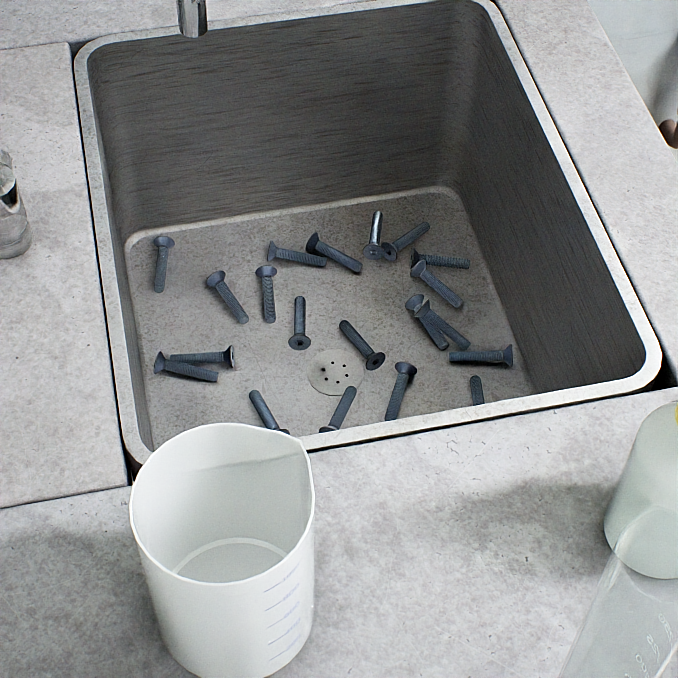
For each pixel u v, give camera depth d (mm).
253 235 1344
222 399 1208
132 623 778
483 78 1217
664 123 1718
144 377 1222
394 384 1222
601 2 1517
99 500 832
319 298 1290
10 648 766
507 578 800
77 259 966
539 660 766
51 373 898
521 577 801
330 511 829
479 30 1196
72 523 821
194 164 1280
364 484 843
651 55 1611
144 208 1316
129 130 1222
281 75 1208
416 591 794
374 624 779
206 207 1336
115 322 927
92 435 865
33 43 1131
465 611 786
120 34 1137
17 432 865
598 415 881
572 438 868
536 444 865
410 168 1358
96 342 916
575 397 889
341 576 800
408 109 1284
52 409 878
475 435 869
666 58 1621
